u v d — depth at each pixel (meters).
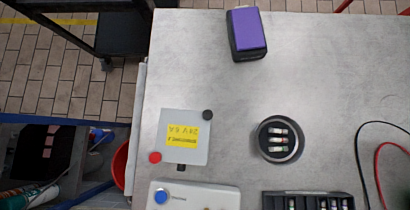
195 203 0.321
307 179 0.363
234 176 0.367
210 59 0.414
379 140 0.373
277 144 0.371
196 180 0.368
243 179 0.366
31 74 1.381
